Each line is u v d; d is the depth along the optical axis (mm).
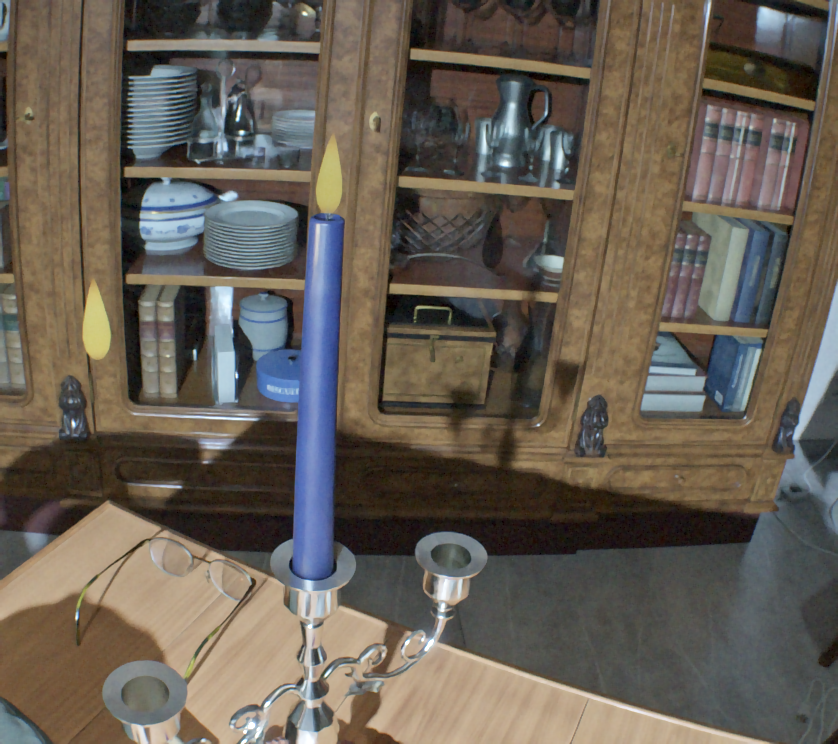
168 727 366
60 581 734
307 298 347
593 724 651
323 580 404
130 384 1891
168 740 368
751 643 1804
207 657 679
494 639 1784
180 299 1853
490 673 701
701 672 1714
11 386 1814
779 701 1627
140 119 1556
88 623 691
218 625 717
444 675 694
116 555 783
